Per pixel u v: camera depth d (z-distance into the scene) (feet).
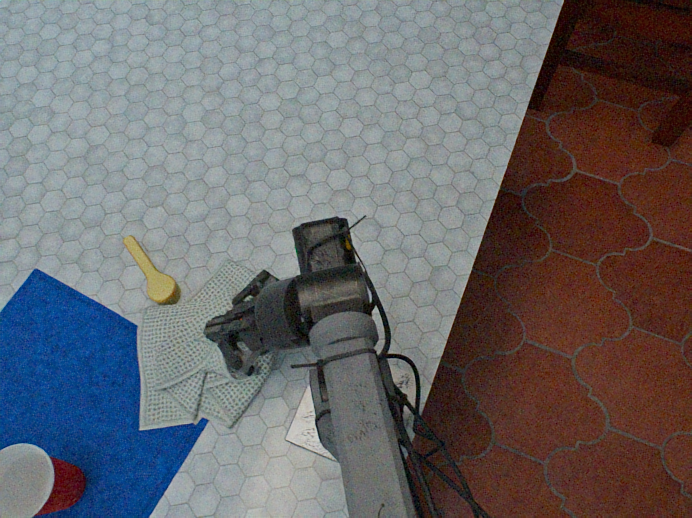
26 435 2.335
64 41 3.175
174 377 2.304
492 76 2.989
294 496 2.225
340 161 2.814
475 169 2.773
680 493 4.432
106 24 3.214
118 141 2.902
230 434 2.323
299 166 2.810
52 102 3.011
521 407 4.720
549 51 5.131
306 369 2.418
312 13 3.199
